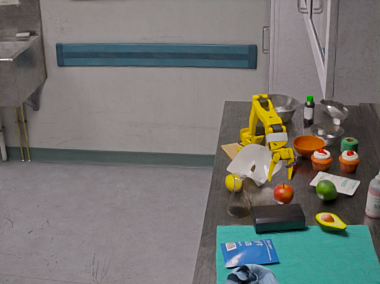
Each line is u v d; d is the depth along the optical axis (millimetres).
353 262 1559
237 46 3542
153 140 3930
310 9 1743
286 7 2457
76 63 3725
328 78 1275
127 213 3478
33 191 3724
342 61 1251
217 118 3798
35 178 3877
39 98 3897
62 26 3645
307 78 2589
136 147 3970
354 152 2003
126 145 3973
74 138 4001
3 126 4033
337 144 2213
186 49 3592
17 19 3635
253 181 1982
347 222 1740
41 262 3051
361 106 2485
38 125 3992
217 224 1758
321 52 1443
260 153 1999
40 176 3901
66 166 4022
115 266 3021
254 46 3525
